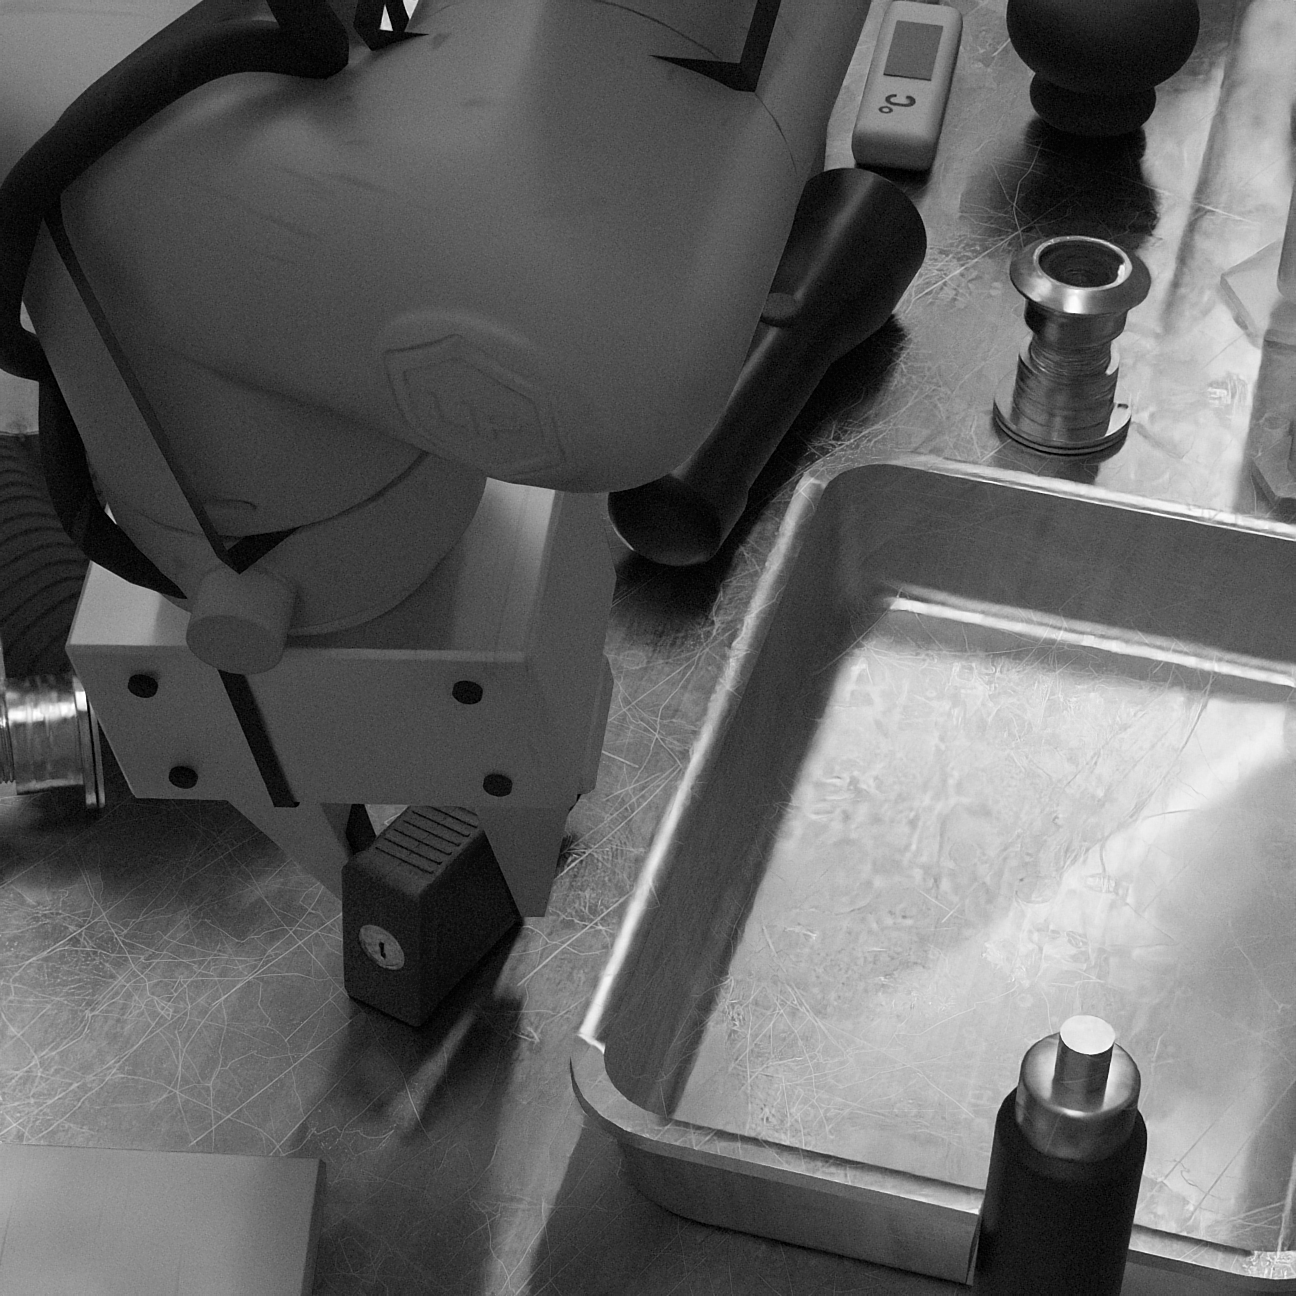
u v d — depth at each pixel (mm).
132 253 608
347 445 660
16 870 858
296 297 593
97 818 873
